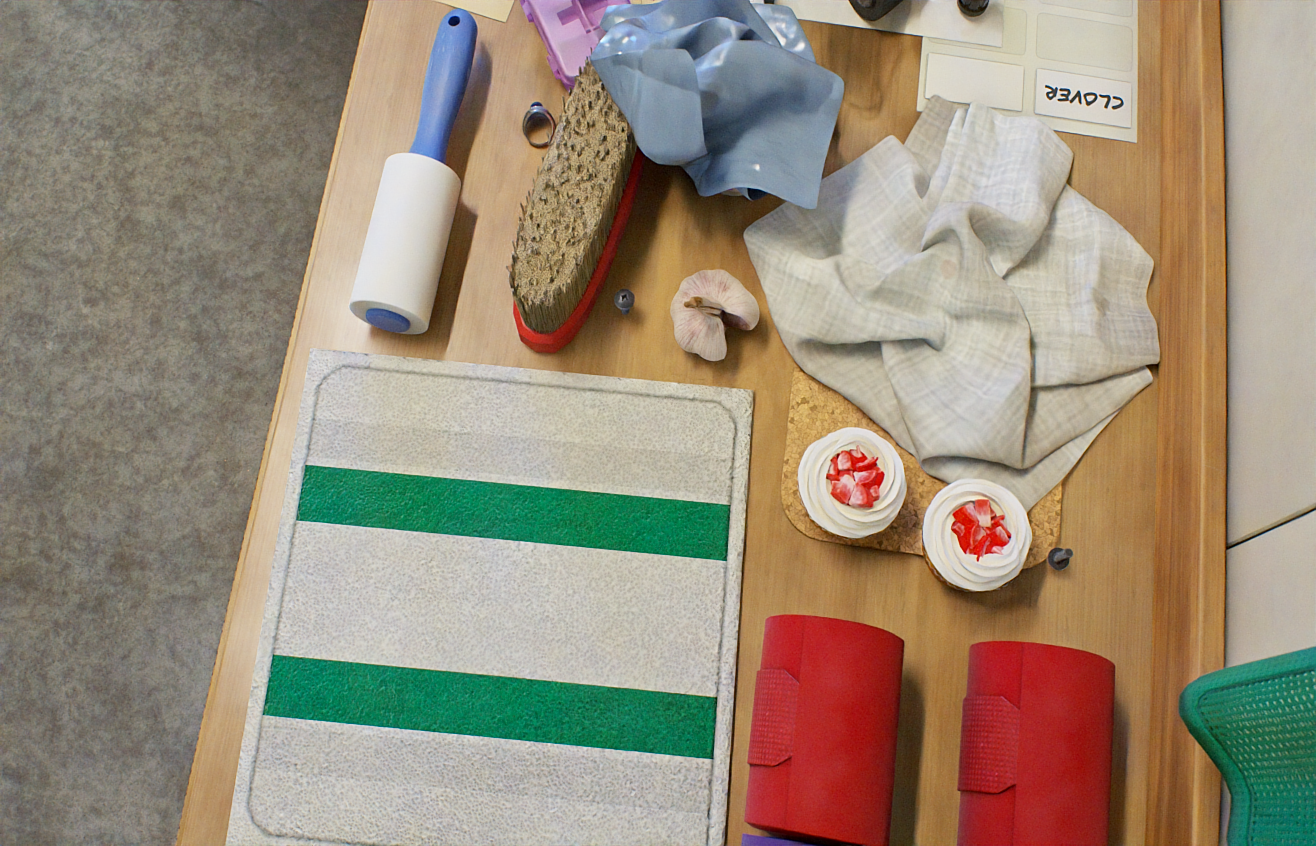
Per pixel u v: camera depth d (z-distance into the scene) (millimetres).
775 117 748
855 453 701
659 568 730
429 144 772
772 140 745
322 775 696
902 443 747
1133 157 815
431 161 754
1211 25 764
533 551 732
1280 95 672
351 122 816
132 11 1762
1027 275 783
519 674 712
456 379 762
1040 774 629
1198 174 741
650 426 755
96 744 1475
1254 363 670
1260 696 487
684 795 694
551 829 689
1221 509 677
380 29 836
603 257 766
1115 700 716
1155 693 707
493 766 698
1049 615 729
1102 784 638
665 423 755
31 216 1670
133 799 1458
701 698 709
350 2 1768
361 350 772
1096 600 732
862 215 794
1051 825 621
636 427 755
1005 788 635
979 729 658
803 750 633
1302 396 608
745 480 746
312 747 700
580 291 746
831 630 648
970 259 740
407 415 755
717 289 743
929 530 699
